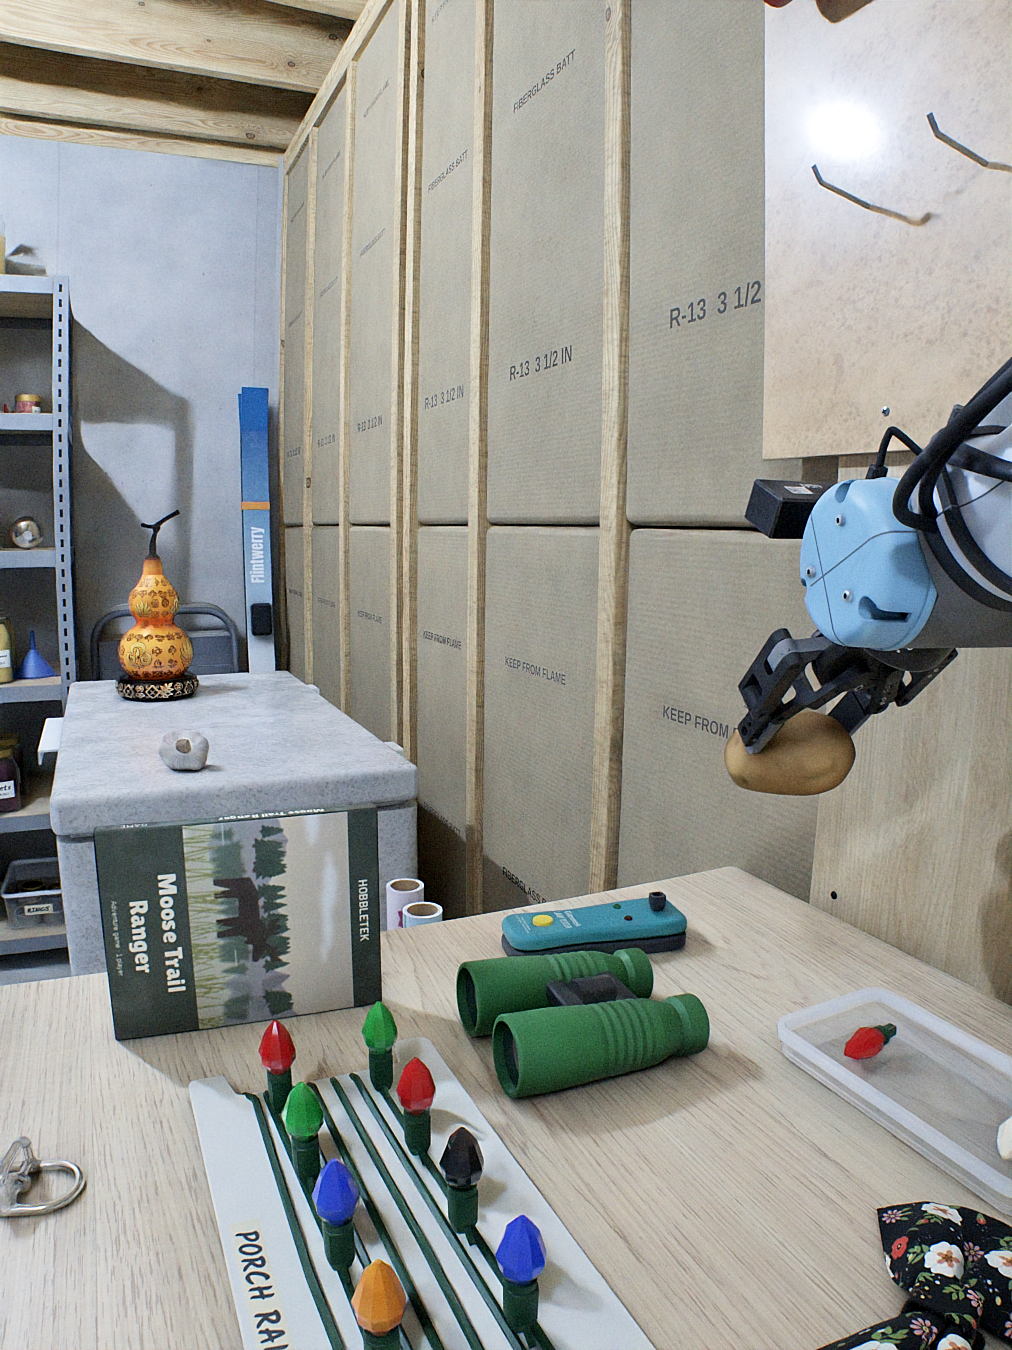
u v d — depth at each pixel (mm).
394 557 1774
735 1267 346
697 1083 482
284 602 2871
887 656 473
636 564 1018
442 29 1464
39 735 2627
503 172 1270
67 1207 368
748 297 806
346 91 1997
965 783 601
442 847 1643
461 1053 513
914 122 580
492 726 1403
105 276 2521
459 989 550
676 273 903
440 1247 346
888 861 669
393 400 1741
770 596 817
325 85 2180
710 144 834
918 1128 407
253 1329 300
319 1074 486
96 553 2632
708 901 740
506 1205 372
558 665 1196
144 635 1695
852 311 653
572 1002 508
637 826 1042
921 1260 321
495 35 1269
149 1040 510
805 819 787
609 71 975
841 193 613
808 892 785
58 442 2130
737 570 858
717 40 808
